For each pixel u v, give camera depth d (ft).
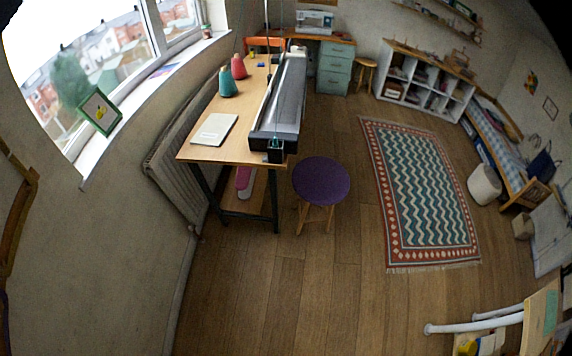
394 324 3.204
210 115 2.837
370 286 3.693
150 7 1.780
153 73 2.567
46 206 0.946
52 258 0.986
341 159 5.463
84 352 1.064
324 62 6.125
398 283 3.659
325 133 6.040
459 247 3.874
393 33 5.427
